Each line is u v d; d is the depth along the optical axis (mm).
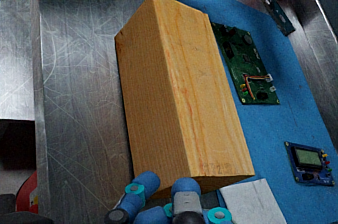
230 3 628
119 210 193
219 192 389
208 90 319
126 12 432
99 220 287
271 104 556
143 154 315
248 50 582
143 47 335
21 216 106
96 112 335
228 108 327
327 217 509
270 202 439
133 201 203
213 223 182
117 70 378
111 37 395
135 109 335
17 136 1139
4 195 996
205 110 302
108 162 318
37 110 320
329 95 736
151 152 305
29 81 1041
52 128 298
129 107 345
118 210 193
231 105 333
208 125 295
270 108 548
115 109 351
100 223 287
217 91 328
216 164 280
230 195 396
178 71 302
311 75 723
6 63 1020
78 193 286
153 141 304
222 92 333
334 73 745
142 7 345
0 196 988
